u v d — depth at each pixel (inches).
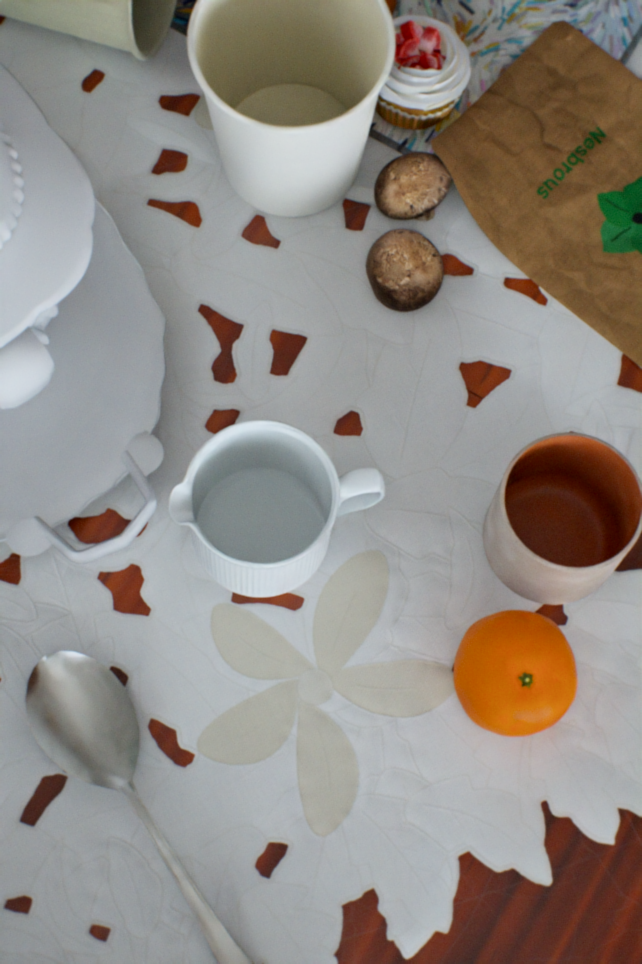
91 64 41.78
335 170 38.55
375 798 36.21
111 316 39.22
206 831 35.79
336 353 39.57
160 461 37.66
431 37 40.13
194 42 36.02
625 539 36.92
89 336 39.15
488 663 35.42
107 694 36.36
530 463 37.26
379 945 35.25
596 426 39.31
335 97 41.19
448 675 37.18
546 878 35.84
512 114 41.74
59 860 35.43
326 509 37.03
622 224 41.04
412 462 38.77
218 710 36.65
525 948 35.38
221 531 37.77
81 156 40.92
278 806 36.04
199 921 34.67
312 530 37.89
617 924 35.64
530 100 41.90
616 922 35.66
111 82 41.64
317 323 39.80
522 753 36.69
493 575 37.99
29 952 34.80
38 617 37.12
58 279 33.57
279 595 37.61
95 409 38.52
